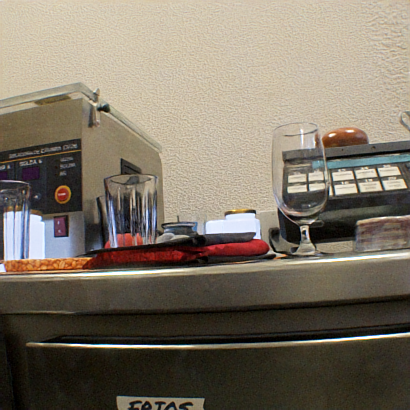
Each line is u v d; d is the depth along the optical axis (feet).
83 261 1.732
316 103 4.248
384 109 4.100
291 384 0.980
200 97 4.506
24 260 1.526
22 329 1.384
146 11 4.754
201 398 1.019
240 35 4.486
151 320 1.295
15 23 5.155
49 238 2.479
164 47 4.654
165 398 1.037
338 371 0.961
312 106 4.254
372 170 2.555
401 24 4.137
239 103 4.412
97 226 2.611
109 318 1.323
